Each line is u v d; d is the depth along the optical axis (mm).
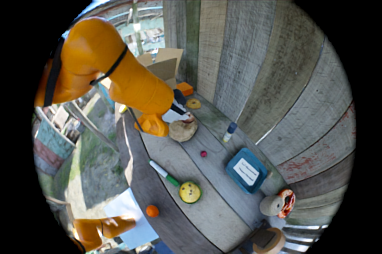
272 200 179
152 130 160
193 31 291
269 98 236
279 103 210
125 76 73
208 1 111
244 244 127
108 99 1356
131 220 248
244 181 286
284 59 120
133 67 79
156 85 128
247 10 78
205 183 290
